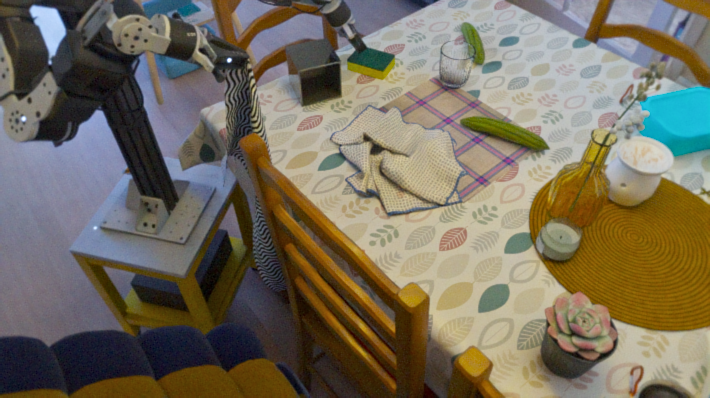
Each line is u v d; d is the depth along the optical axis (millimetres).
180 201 1441
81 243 1363
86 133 2348
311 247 843
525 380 805
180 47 774
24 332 1718
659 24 2207
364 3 3067
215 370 662
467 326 865
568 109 1226
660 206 1026
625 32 1528
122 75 773
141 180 1315
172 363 634
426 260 952
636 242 970
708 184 1069
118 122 1175
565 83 1290
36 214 2044
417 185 1039
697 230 987
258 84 2571
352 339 1010
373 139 1096
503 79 1303
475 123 1153
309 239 856
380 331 805
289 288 1174
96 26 712
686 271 929
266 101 1248
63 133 820
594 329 740
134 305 1610
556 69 1328
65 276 1858
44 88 749
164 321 1579
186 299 1392
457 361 595
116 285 1832
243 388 690
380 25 2911
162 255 1336
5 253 1924
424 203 1035
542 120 1201
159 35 740
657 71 822
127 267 1344
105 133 2347
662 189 1055
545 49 1385
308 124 1199
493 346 842
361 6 3045
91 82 761
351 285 799
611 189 1007
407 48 1394
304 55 1200
